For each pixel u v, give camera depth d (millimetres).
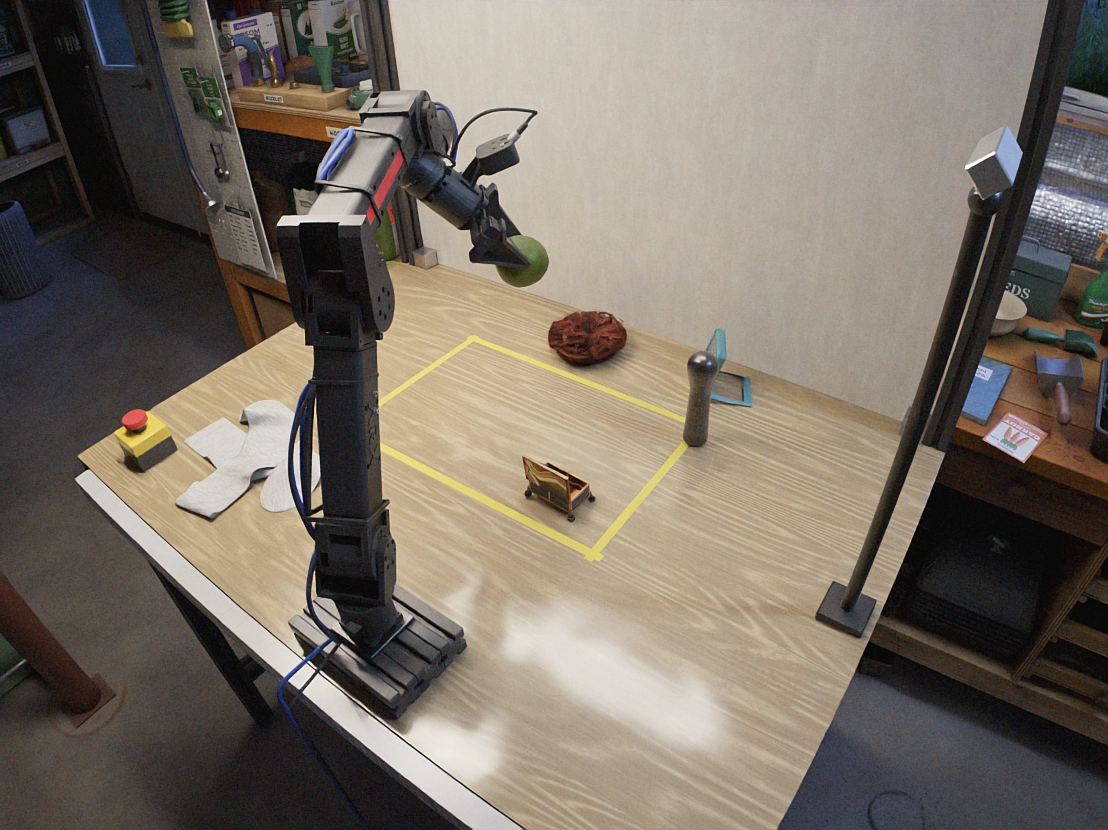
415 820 1506
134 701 1731
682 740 725
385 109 740
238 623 860
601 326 1277
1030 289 1431
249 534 974
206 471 1080
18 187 4497
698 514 979
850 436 1092
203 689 1767
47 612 1953
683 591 879
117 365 3010
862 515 962
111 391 2853
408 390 1226
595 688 779
